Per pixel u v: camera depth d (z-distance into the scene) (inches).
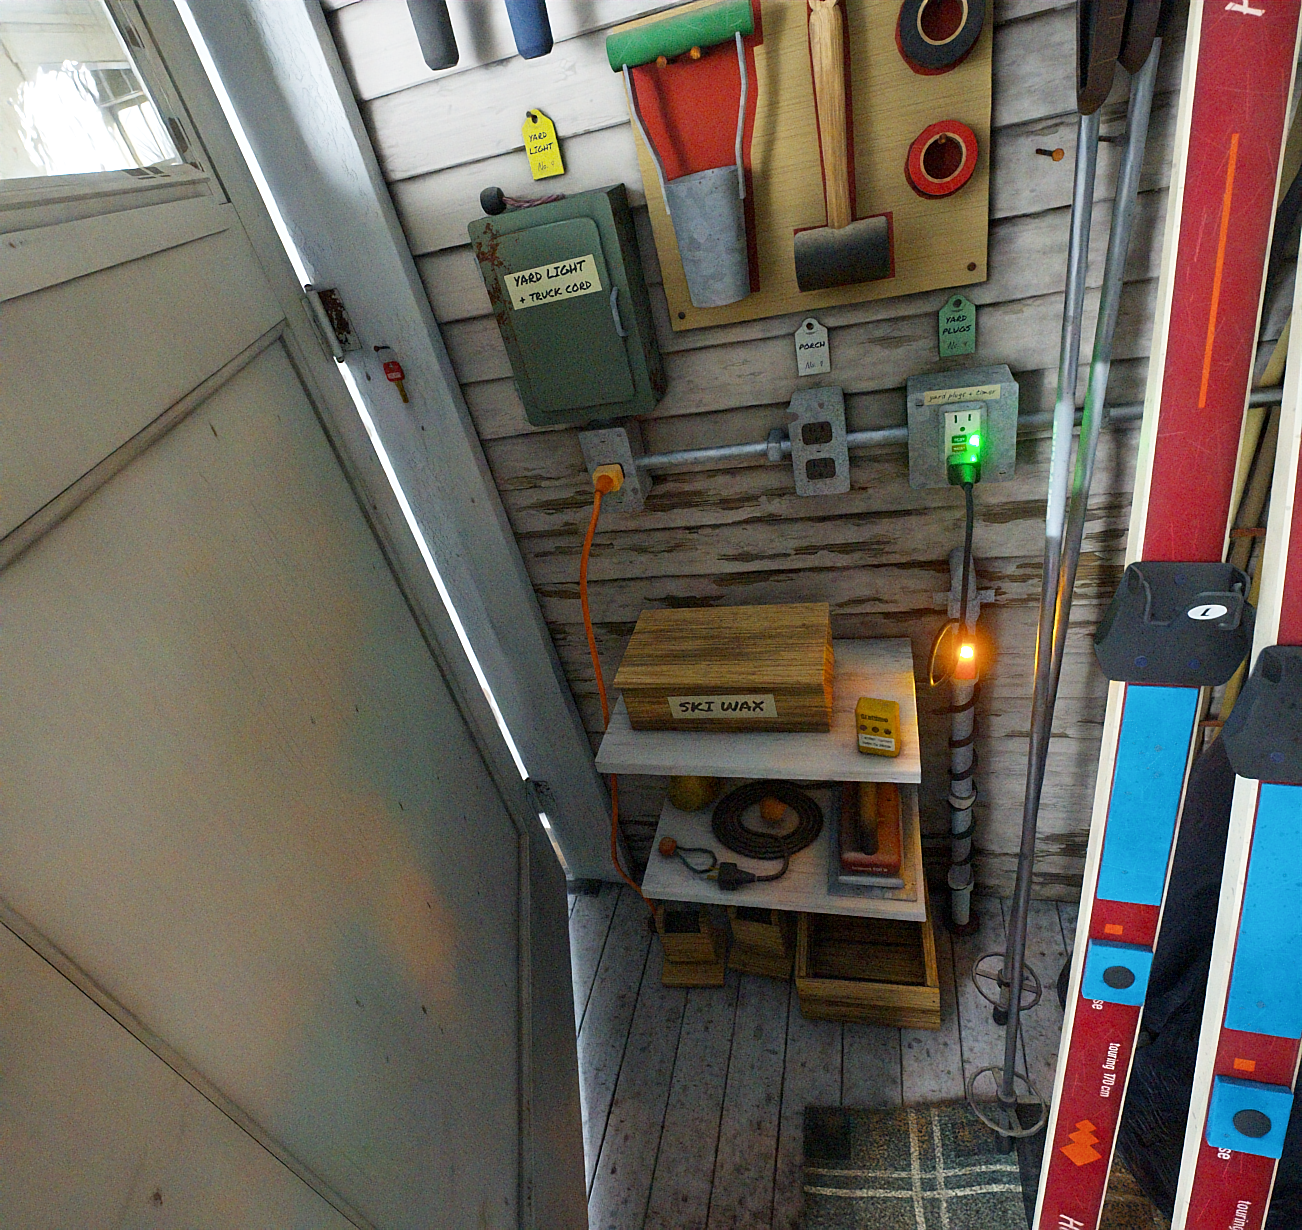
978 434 29.35
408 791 31.19
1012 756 41.90
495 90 28.84
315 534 28.85
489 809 42.48
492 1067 32.20
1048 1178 27.02
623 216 29.29
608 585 41.74
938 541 35.33
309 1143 18.57
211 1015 16.41
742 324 31.62
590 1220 39.45
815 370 31.72
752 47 25.64
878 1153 38.81
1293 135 22.85
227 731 19.80
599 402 32.14
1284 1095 19.61
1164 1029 38.01
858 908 38.02
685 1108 42.81
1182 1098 37.61
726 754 34.73
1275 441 28.99
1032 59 24.65
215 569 21.31
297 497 28.13
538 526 40.24
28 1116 11.35
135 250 20.48
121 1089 13.09
